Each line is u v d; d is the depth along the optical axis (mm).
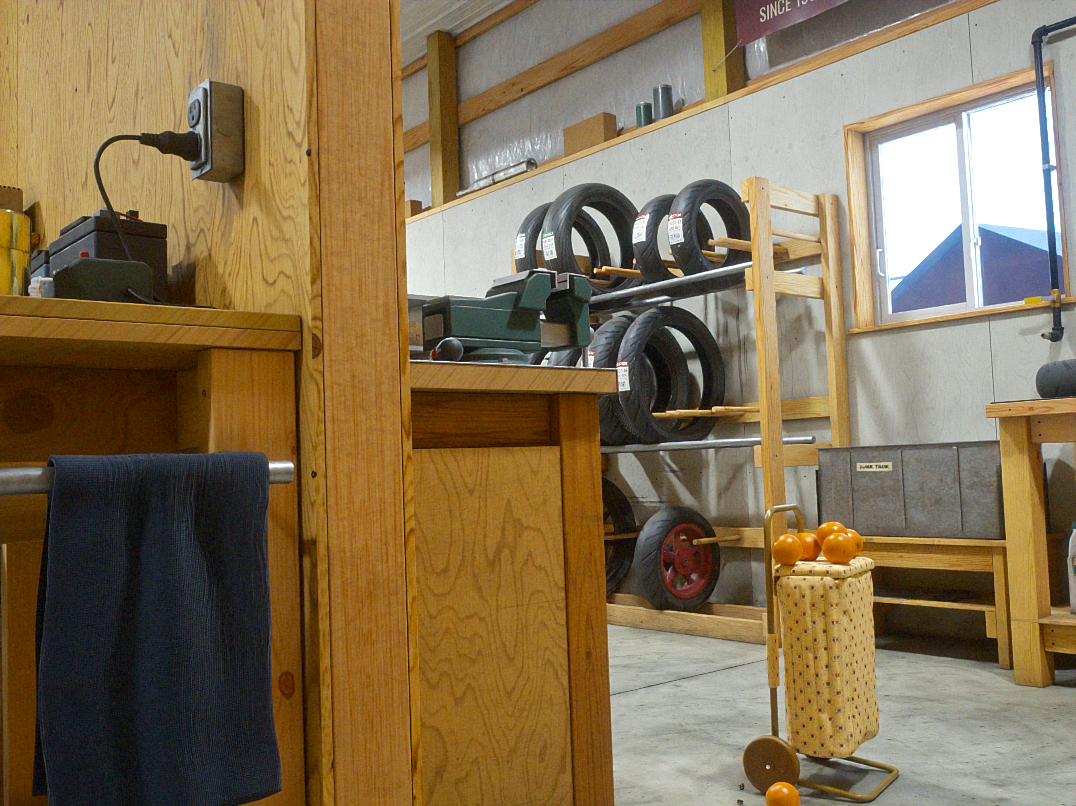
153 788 875
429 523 1573
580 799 1715
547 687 1693
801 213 4437
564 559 1735
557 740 1698
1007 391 3912
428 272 6988
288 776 1029
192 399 1183
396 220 1123
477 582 1620
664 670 3699
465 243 6660
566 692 1717
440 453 1594
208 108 1157
